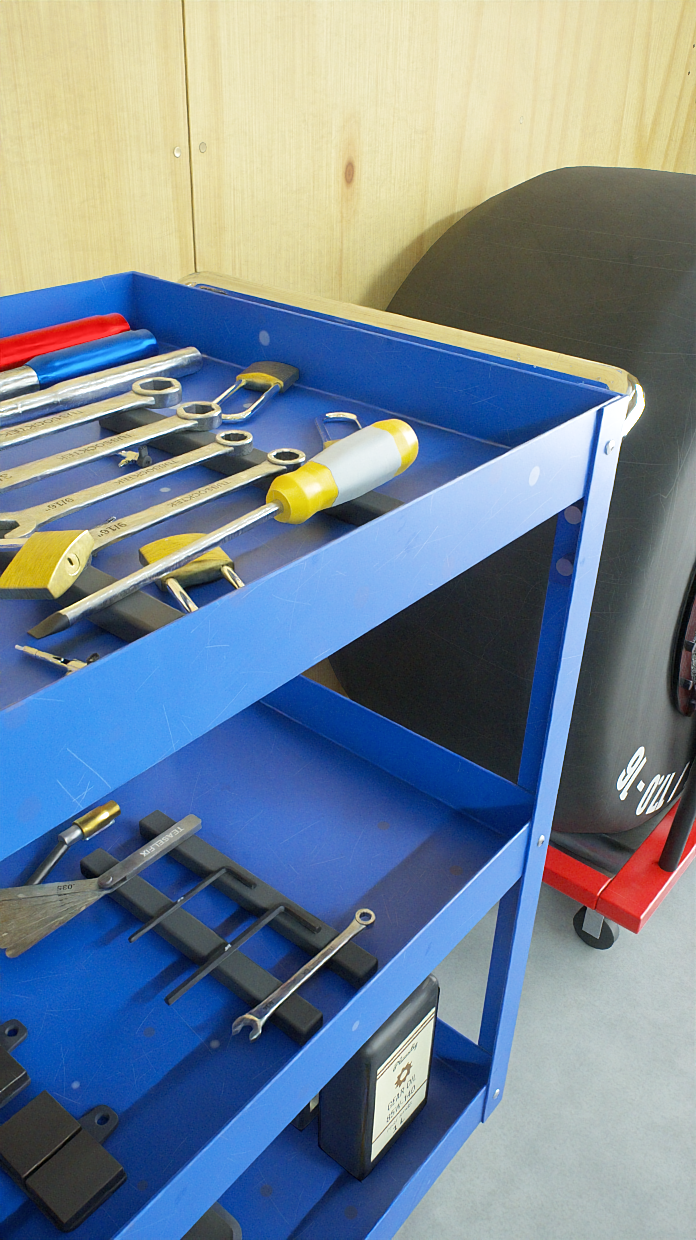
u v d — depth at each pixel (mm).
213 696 410
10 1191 580
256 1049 665
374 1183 927
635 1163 1082
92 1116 617
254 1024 658
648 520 971
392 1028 850
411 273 1182
